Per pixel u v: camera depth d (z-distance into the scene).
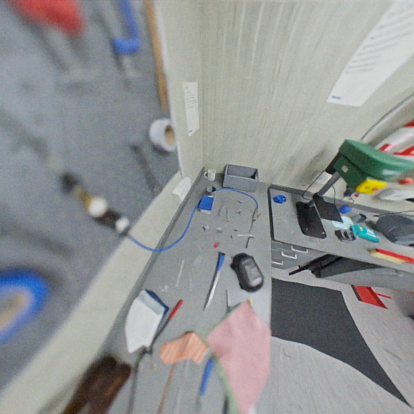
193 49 0.499
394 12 0.353
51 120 0.150
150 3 0.203
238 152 0.997
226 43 0.515
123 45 0.182
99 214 0.247
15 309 0.132
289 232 0.795
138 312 0.449
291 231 0.799
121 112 0.288
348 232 0.751
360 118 0.526
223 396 0.296
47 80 0.135
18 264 0.145
